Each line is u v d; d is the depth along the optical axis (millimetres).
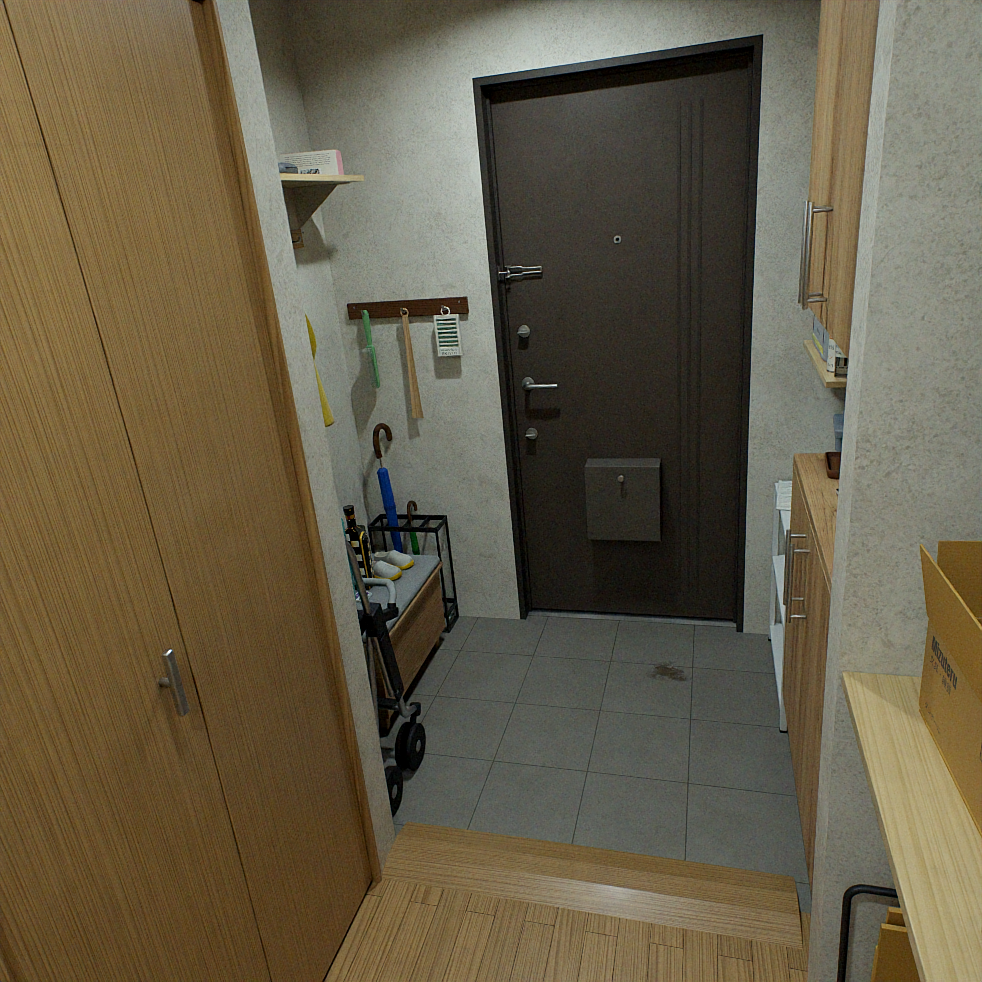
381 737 2598
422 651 2862
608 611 3213
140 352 1193
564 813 2207
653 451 2910
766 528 2824
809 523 1732
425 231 2748
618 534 2969
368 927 1920
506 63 2485
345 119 2679
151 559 1221
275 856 1582
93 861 1120
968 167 986
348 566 1852
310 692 1708
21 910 1008
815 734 1615
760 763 2328
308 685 1699
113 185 1141
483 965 1798
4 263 970
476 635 3154
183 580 1294
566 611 3259
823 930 1485
